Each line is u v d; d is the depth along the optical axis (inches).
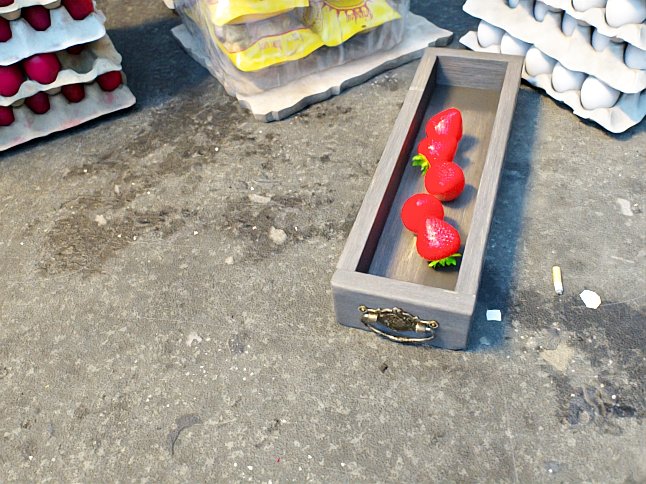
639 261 23.32
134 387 21.40
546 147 28.41
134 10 42.24
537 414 19.43
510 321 21.94
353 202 26.96
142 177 29.45
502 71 29.84
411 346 21.58
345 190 27.55
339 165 28.80
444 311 19.75
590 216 25.15
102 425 20.48
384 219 24.61
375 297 20.41
